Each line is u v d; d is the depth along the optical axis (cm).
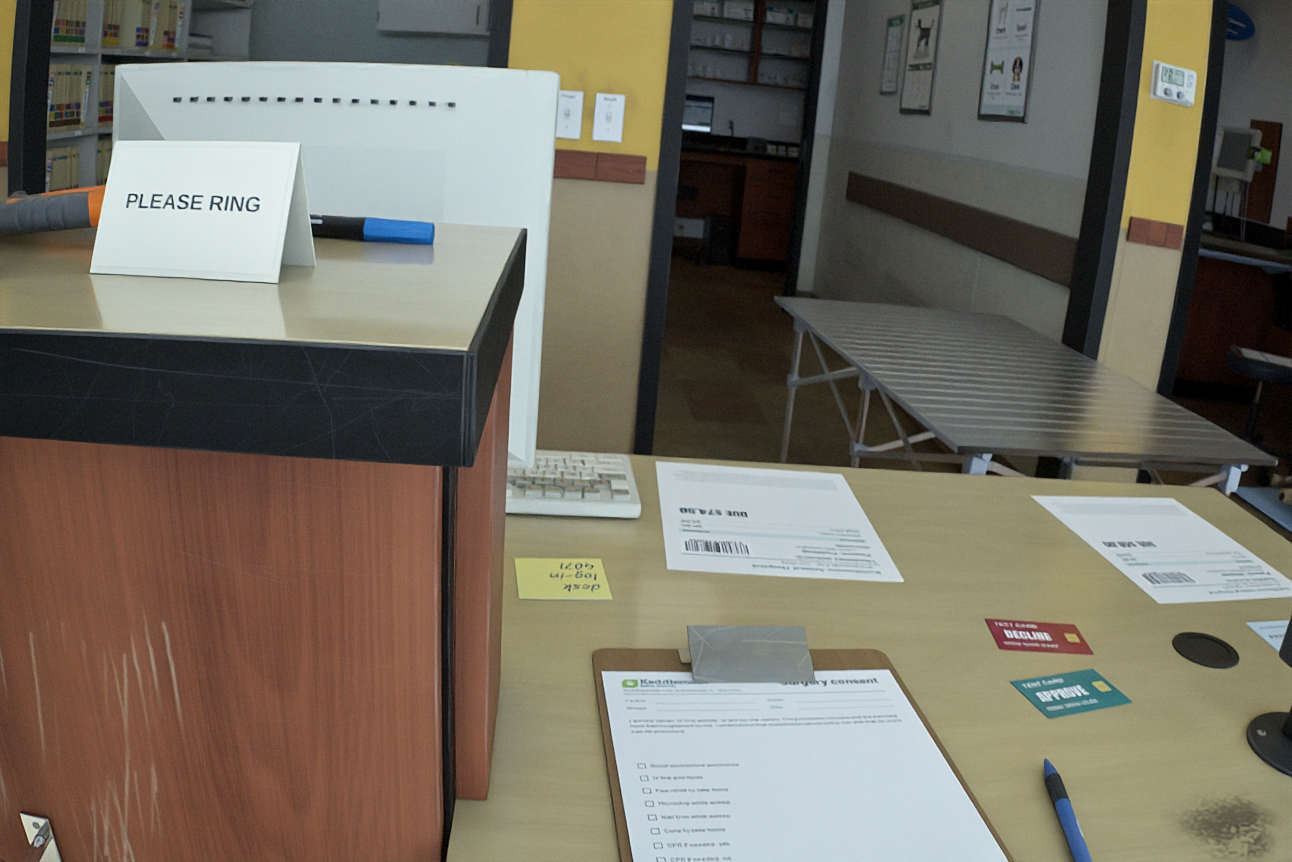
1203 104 247.1
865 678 73.2
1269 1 485.5
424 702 49.8
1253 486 377.3
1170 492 121.6
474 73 71.4
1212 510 116.3
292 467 45.3
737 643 74.1
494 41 230.0
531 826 55.1
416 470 45.8
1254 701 72.5
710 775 60.7
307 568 47.0
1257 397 391.3
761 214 759.3
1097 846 55.8
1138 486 122.7
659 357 258.2
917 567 94.0
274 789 51.0
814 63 572.5
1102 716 70.3
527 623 77.7
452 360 31.1
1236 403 520.8
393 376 31.1
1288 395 484.0
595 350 257.6
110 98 338.8
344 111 69.8
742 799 58.6
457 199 70.9
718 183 808.0
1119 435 174.6
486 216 72.6
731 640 74.2
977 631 82.4
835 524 102.4
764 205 757.2
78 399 30.5
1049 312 304.1
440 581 49.1
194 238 39.0
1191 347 504.1
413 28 519.4
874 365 207.3
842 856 54.1
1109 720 69.8
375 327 33.0
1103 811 59.2
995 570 94.6
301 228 41.9
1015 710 70.8
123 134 71.1
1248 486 376.7
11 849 51.7
